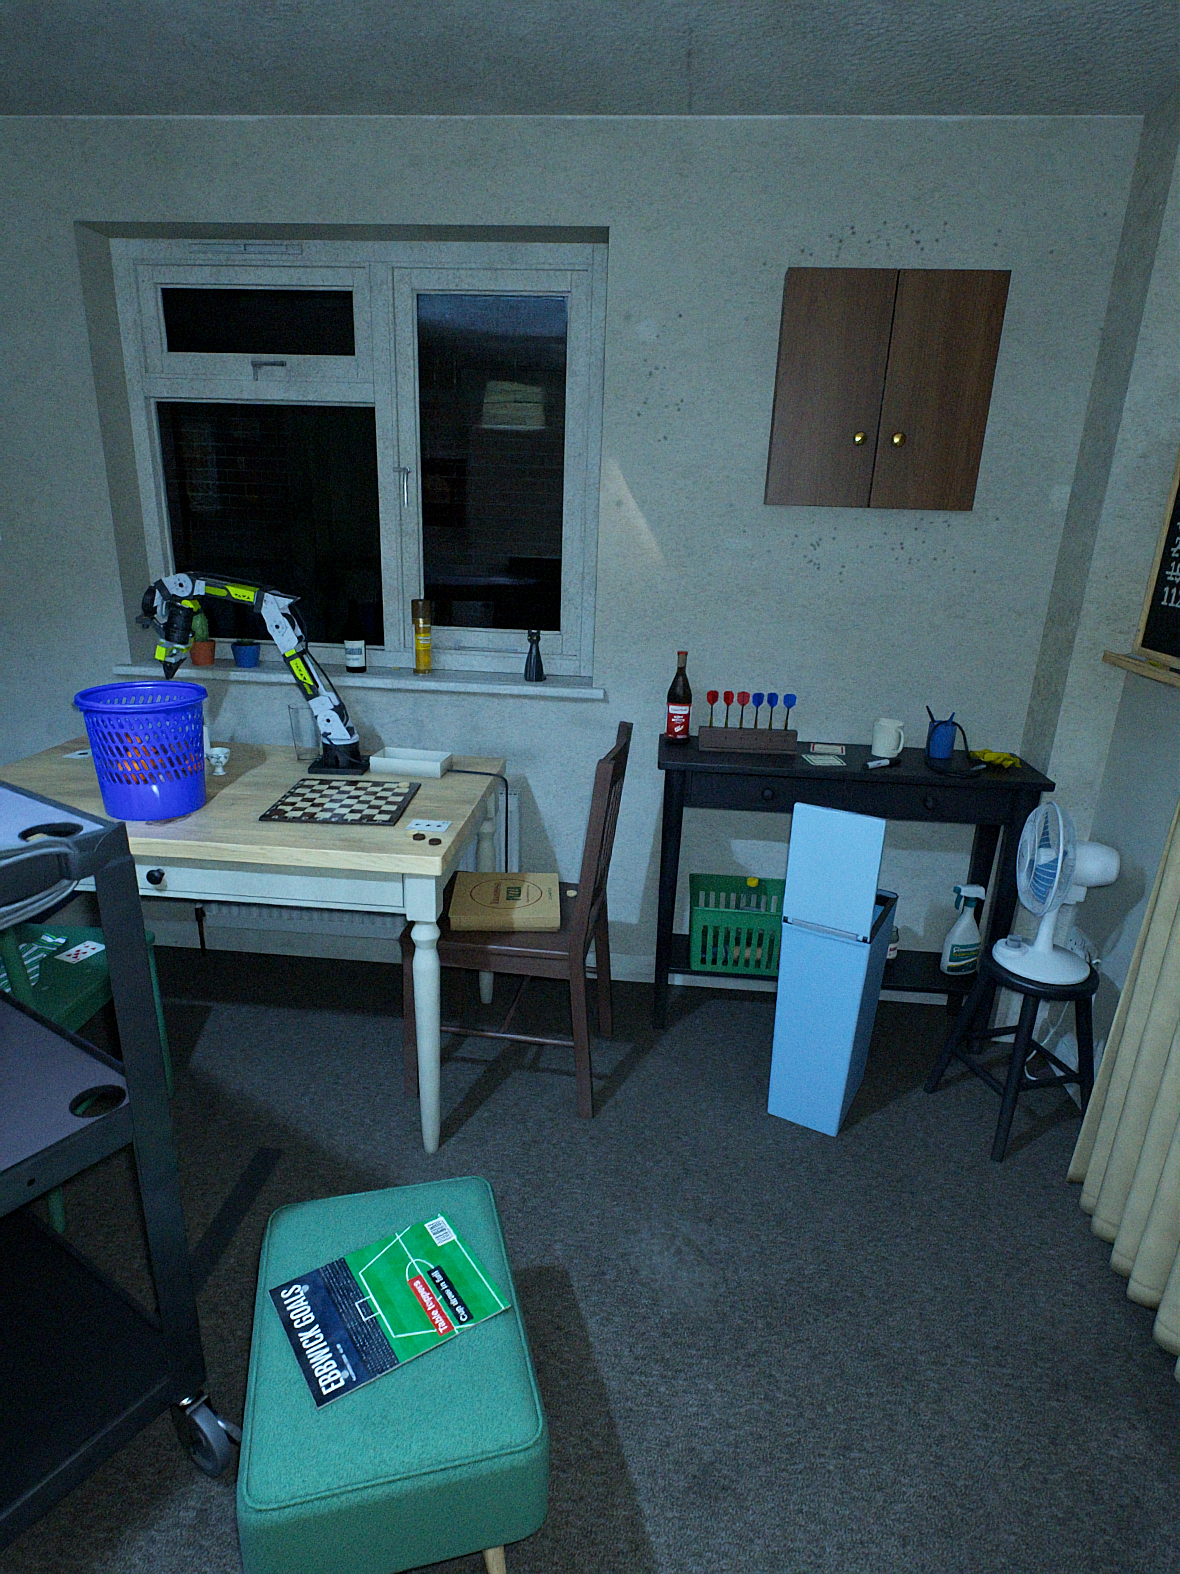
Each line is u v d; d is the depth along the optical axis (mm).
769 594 2448
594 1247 1827
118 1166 2001
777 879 2664
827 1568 1285
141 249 2457
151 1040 1166
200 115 2211
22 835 1055
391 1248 1358
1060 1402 1539
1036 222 2119
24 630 2683
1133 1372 1598
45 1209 1875
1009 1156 2128
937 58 1814
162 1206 1236
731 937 2482
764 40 1767
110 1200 1905
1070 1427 1497
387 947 2899
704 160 2142
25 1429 1244
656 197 2176
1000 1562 1300
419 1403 1134
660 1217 1909
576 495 2576
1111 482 2102
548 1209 1921
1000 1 1606
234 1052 2422
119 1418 1256
